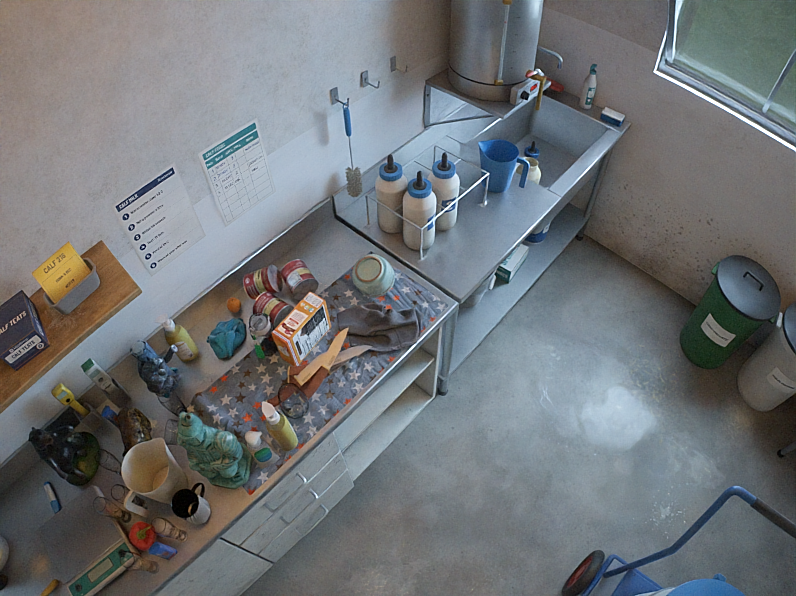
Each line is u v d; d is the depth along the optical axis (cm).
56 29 80.6
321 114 158.1
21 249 100.8
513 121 242.0
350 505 211.5
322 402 147.3
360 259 166.0
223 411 145.4
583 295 275.2
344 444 178.5
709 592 106.8
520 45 160.5
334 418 144.4
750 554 182.4
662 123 217.0
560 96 242.3
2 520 121.1
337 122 166.1
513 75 170.1
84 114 97.0
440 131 215.9
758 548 183.5
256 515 142.2
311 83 146.8
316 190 178.2
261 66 128.9
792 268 204.1
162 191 127.1
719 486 204.4
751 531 188.7
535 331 262.3
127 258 129.6
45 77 84.5
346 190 188.8
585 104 233.0
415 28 166.7
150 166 119.8
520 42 159.4
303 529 186.9
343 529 205.0
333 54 146.2
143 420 136.5
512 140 253.8
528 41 160.8
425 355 199.6
